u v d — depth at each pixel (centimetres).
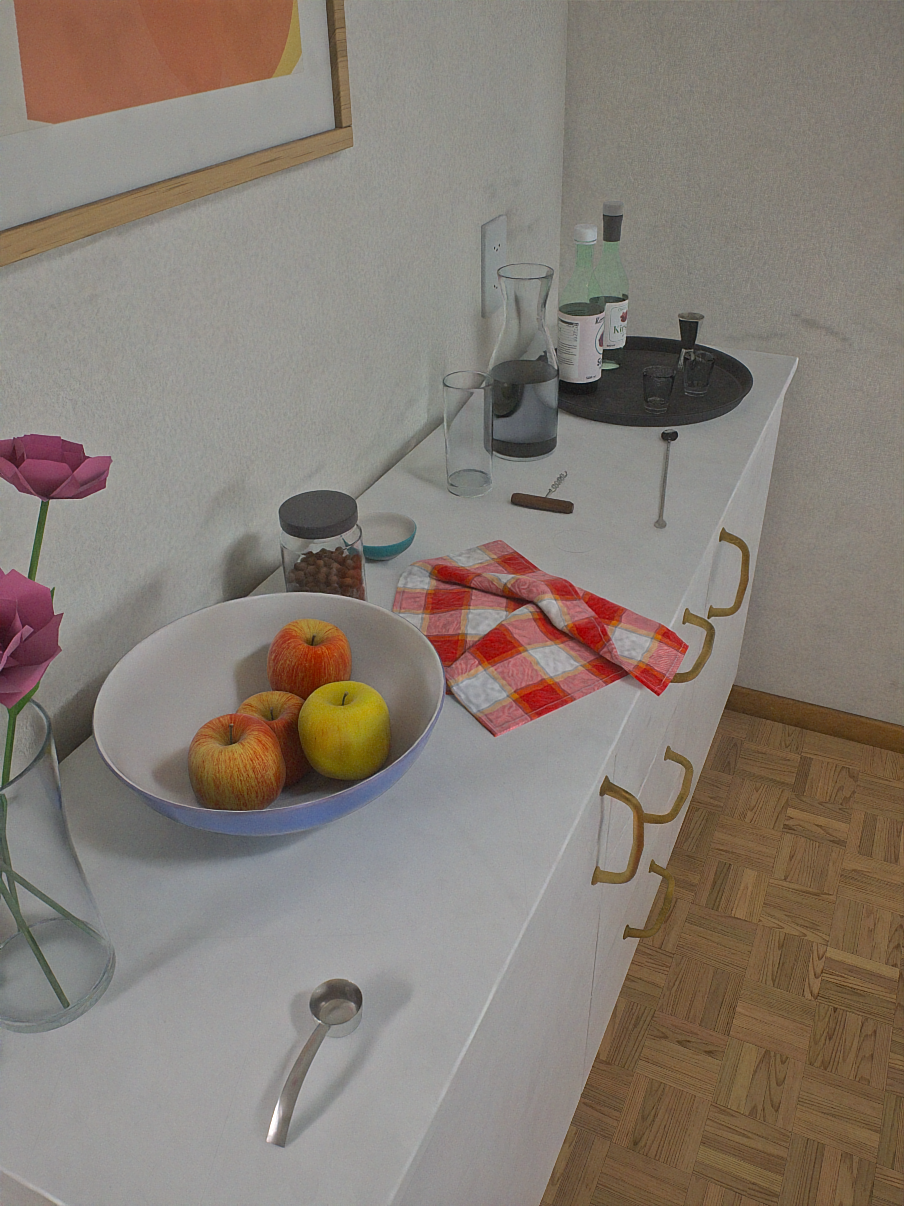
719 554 137.8
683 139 167.0
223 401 102.9
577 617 103.0
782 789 202.2
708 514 124.2
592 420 149.1
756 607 208.1
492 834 80.8
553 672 97.3
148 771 81.2
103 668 95.0
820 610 202.1
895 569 190.6
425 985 69.2
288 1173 58.5
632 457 138.2
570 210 181.6
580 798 83.9
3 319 75.3
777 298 174.1
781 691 216.2
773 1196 136.0
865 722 209.8
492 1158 87.4
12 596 46.6
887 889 180.1
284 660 85.5
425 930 73.1
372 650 92.3
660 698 116.8
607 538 119.9
